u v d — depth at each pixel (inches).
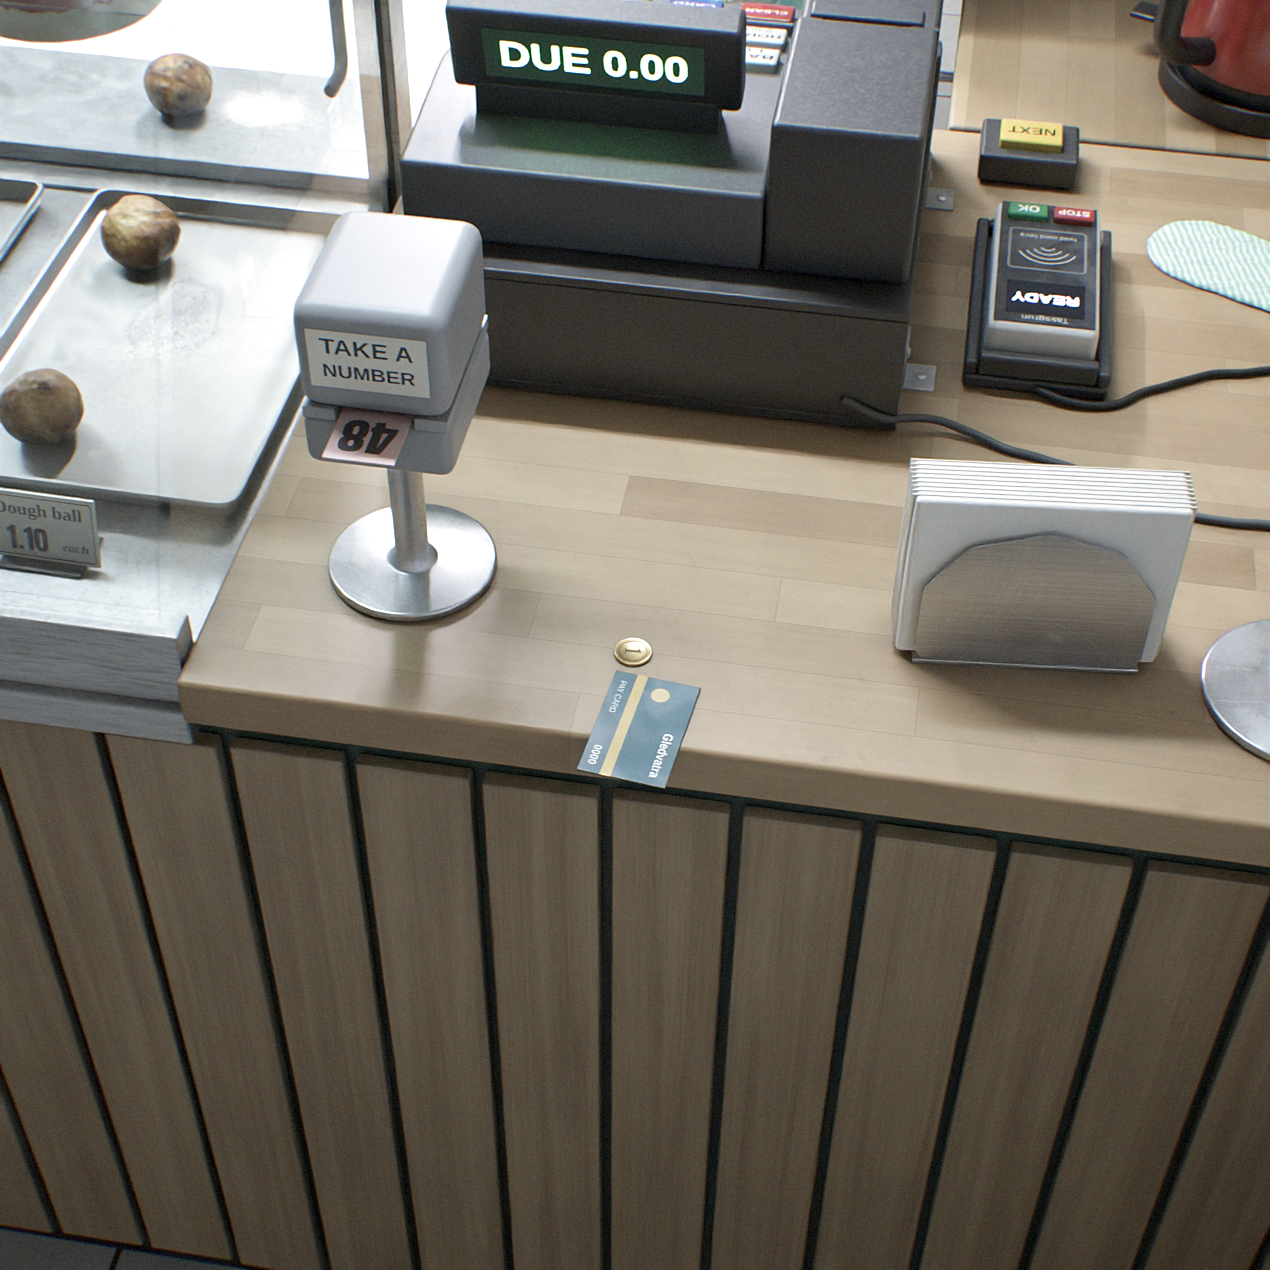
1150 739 48.34
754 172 53.78
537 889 54.44
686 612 51.25
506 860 53.78
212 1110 65.39
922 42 54.63
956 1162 60.48
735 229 53.91
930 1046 56.47
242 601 51.33
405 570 51.71
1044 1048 55.80
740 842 51.92
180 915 58.04
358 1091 63.26
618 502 54.22
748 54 57.67
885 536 53.38
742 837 51.70
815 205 53.00
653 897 53.98
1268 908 50.94
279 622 50.81
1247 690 49.14
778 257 54.30
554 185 53.89
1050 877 50.76
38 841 56.81
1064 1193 60.69
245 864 56.48
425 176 54.36
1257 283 61.50
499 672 49.66
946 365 58.70
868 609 51.40
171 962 59.81
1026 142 64.86
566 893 54.35
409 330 44.62
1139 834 47.36
